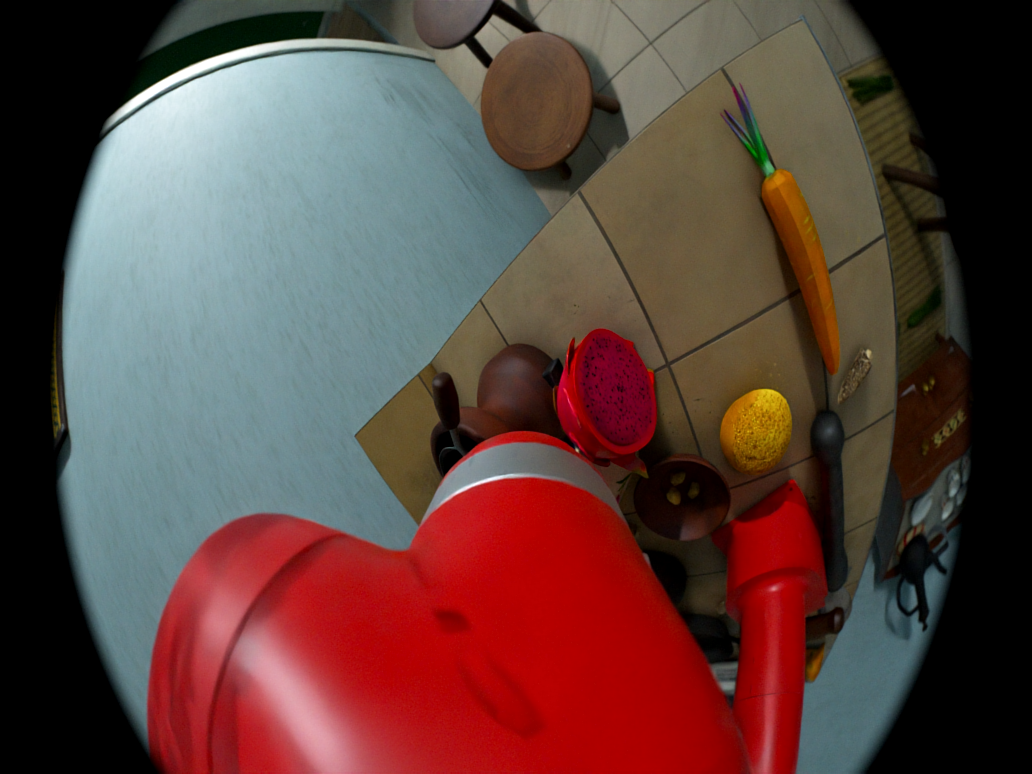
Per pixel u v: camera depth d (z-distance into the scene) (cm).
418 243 45.1
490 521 5.1
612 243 20.0
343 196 36.3
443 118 62.9
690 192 14.8
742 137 10.0
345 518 26.9
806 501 17.4
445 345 36.6
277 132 27.8
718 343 18.6
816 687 26.8
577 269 22.7
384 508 30.5
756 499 21.7
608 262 21.0
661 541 32.5
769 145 9.4
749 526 21.4
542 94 43.8
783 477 18.8
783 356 15.2
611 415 19.2
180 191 13.9
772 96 7.4
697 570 31.3
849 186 5.8
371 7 61.0
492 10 34.0
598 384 19.5
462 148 64.0
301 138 31.5
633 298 21.2
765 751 6.2
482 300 29.8
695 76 41.3
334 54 40.0
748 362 17.5
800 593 13.5
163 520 10.4
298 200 30.2
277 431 23.7
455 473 8.1
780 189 9.1
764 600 15.9
